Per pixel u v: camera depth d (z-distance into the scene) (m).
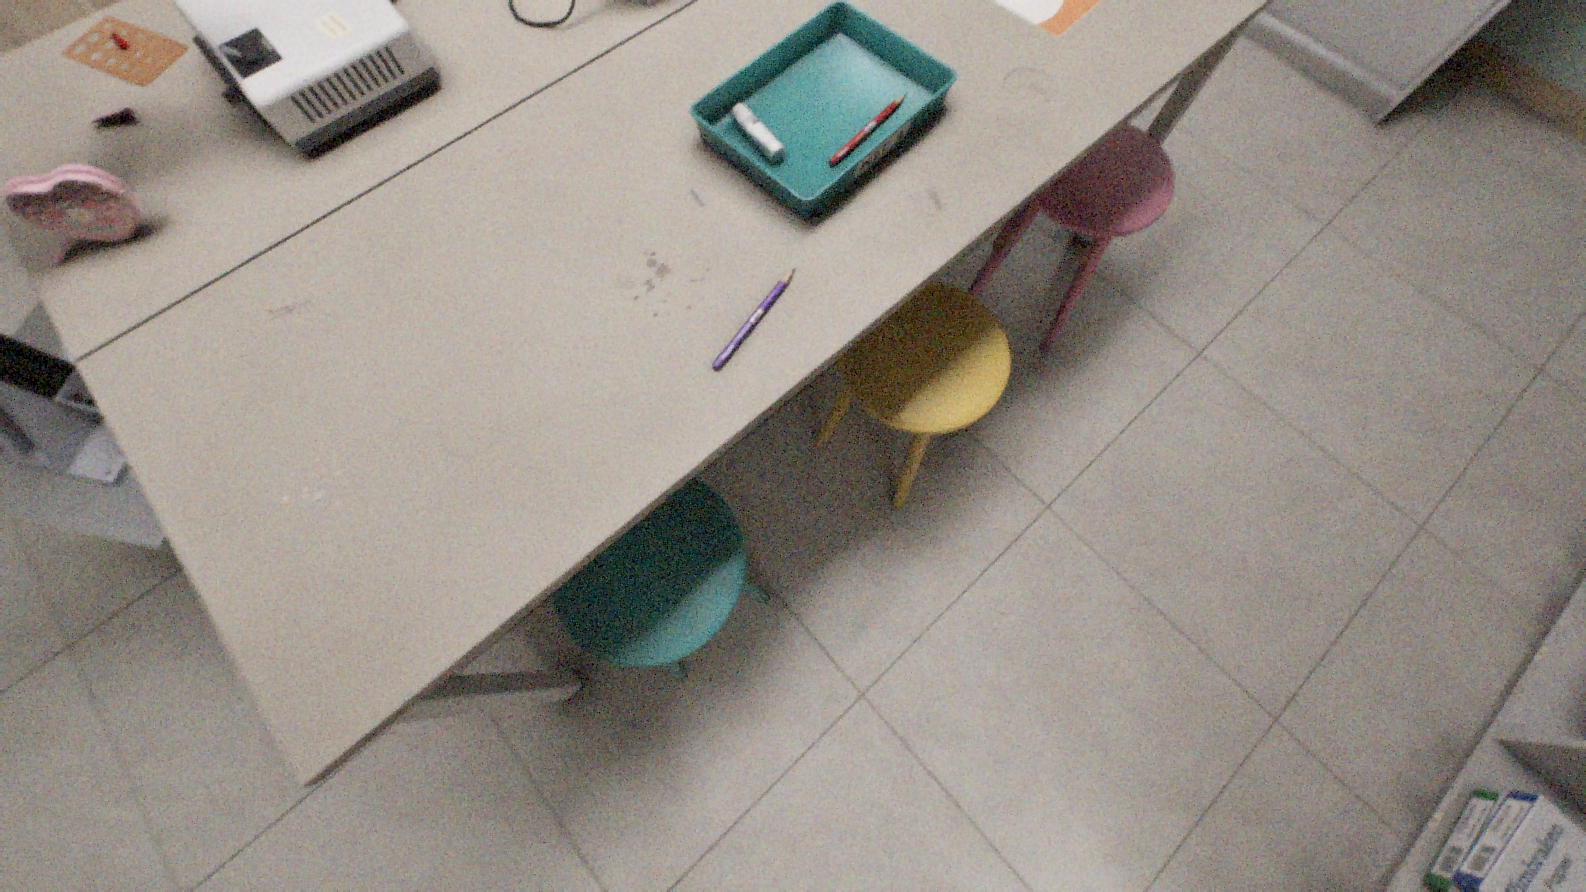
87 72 0.913
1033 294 1.638
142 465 0.693
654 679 1.297
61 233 0.763
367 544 0.661
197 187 0.835
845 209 0.821
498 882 1.169
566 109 0.886
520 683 1.004
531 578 0.648
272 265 0.790
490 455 0.697
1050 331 1.508
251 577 0.648
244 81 0.772
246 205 0.824
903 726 1.265
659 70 0.913
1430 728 1.263
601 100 0.892
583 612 0.914
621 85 0.903
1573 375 1.552
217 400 0.722
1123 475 1.458
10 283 1.652
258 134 0.869
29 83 0.905
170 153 0.857
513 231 0.809
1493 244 1.695
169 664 1.308
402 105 0.889
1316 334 1.594
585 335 0.753
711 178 0.840
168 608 1.350
